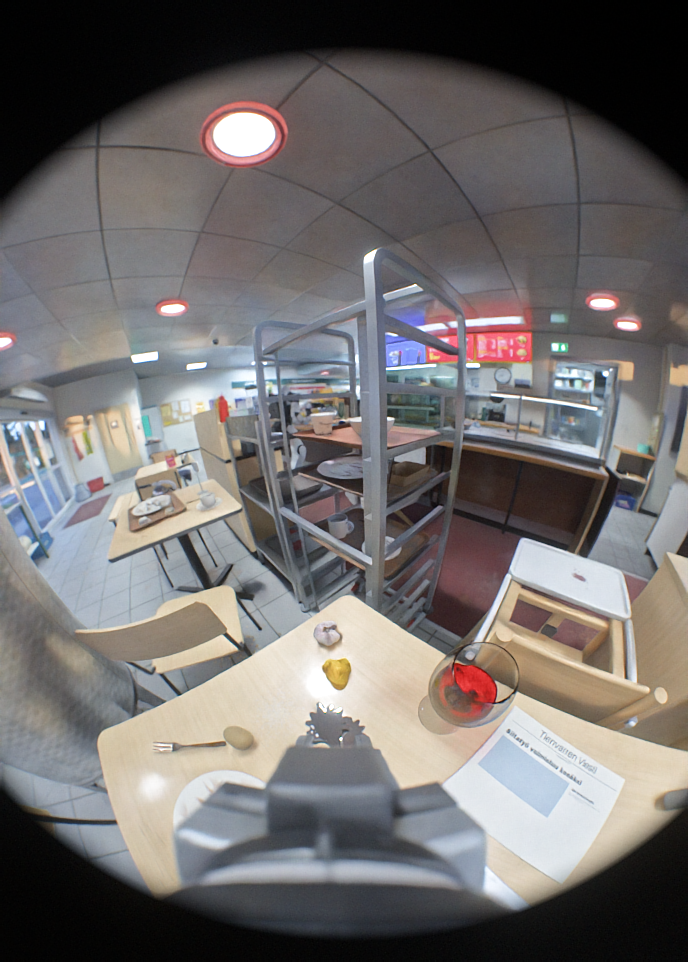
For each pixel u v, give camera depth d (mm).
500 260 1014
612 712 141
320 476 793
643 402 1601
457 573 1517
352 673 357
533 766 131
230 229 703
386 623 466
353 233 925
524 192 328
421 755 202
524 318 2015
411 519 2276
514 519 1809
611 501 972
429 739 225
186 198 357
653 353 1219
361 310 340
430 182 437
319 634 411
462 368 599
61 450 2825
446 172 351
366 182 477
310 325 440
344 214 732
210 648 617
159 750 153
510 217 545
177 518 957
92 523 2271
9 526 220
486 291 1582
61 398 2632
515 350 2702
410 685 325
